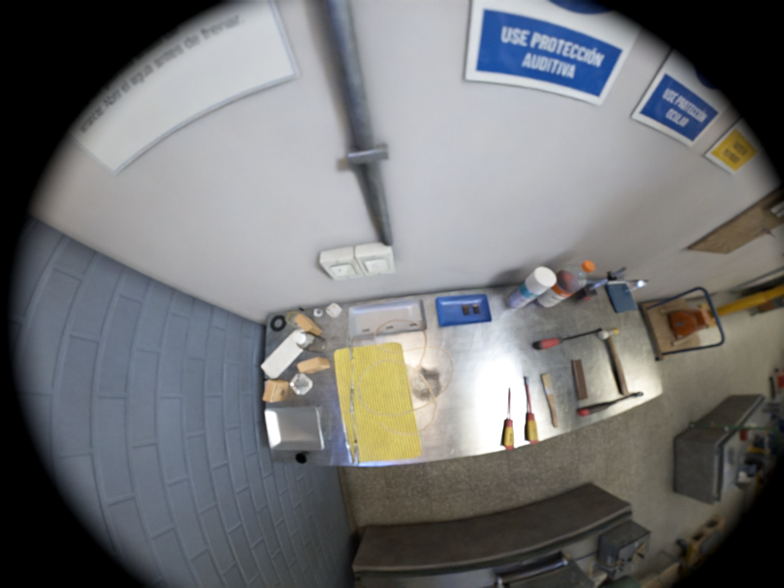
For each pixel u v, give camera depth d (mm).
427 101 148
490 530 895
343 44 75
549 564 520
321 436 524
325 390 597
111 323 225
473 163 235
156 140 100
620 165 202
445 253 467
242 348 660
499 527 906
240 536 338
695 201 226
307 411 571
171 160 133
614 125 142
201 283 416
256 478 528
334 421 565
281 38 62
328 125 163
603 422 1242
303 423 561
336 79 114
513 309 656
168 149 119
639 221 333
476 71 112
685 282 835
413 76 120
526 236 415
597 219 344
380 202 275
